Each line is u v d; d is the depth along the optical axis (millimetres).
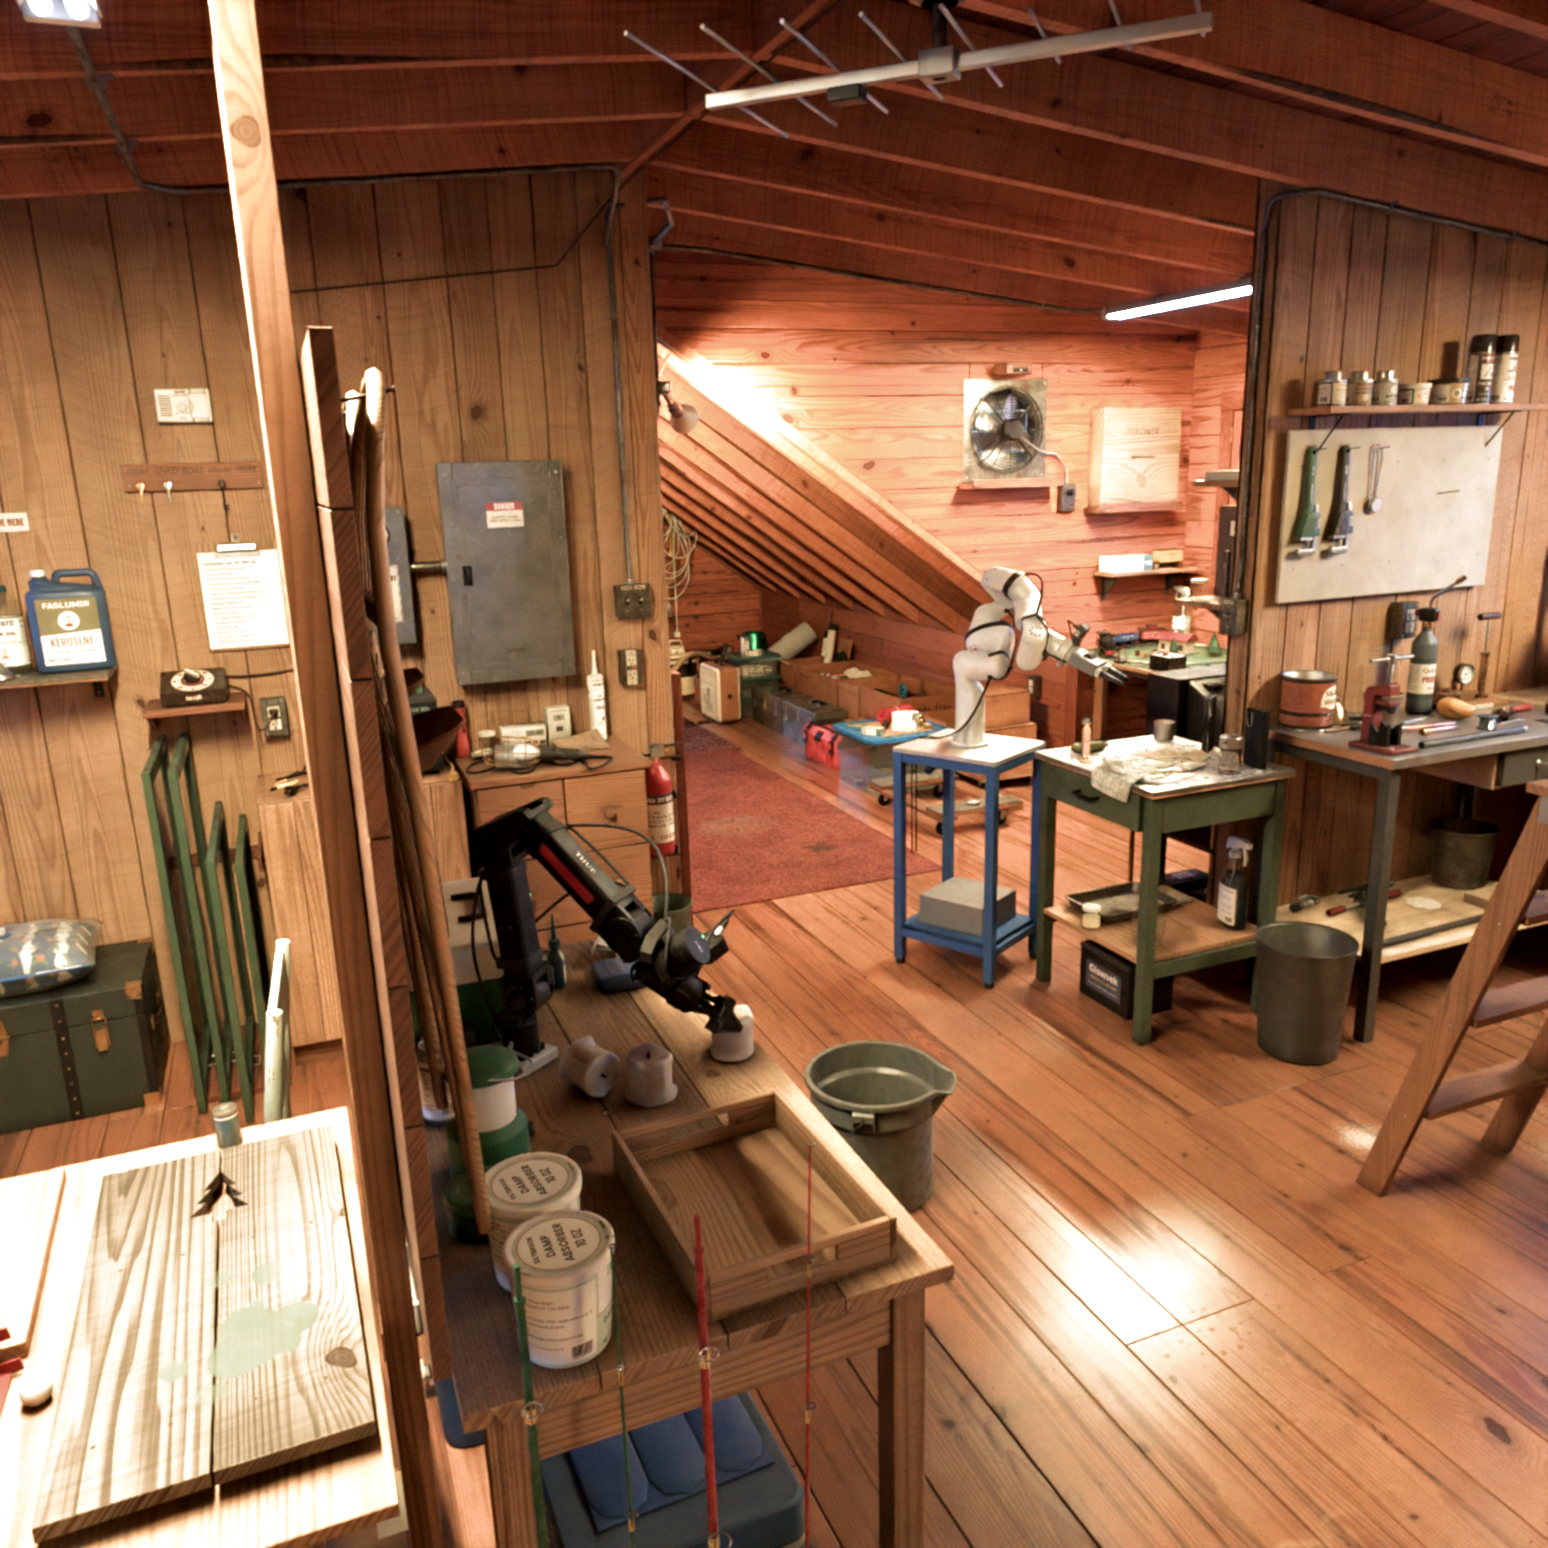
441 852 3508
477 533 3606
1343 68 2590
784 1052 3521
